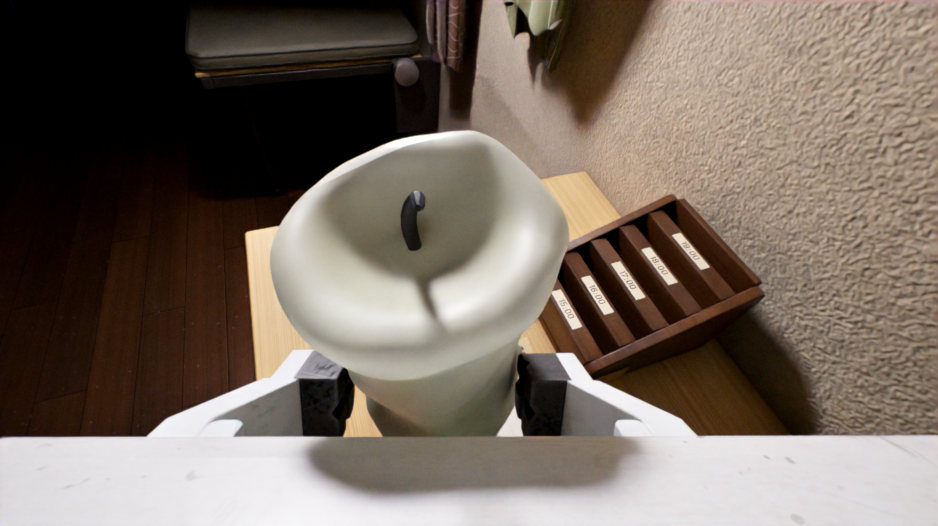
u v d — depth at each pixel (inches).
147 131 70.67
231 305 52.33
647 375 18.25
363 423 15.83
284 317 18.21
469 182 2.69
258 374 16.57
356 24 47.21
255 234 20.83
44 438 2.17
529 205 2.50
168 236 57.83
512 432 14.75
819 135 13.98
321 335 2.02
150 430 42.75
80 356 46.61
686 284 17.25
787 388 17.13
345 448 2.16
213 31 43.12
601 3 22.10
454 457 2.11
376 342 2.00
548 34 25.38
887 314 13.33
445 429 4.00
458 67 39.77
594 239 18.64
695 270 16.65
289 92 81.82
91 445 2.11
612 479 2.01
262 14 46.29
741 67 15.91
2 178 61.20
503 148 2.71
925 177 11.76
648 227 18.59
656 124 20.46
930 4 10.91
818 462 2.19
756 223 16.77
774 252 16.35
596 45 23.20
